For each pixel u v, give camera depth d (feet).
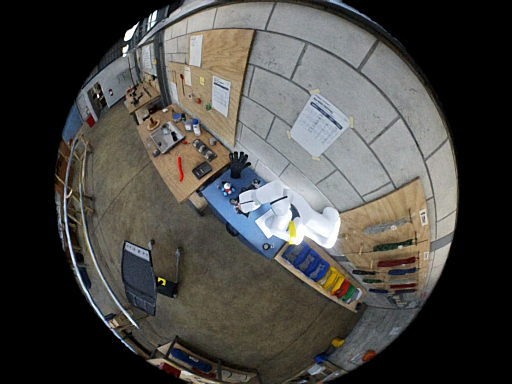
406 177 0.901
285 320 4.291
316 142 1.855
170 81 3.329
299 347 3.211
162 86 3.706
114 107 6.712
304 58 0.972
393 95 0.509
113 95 5.470
